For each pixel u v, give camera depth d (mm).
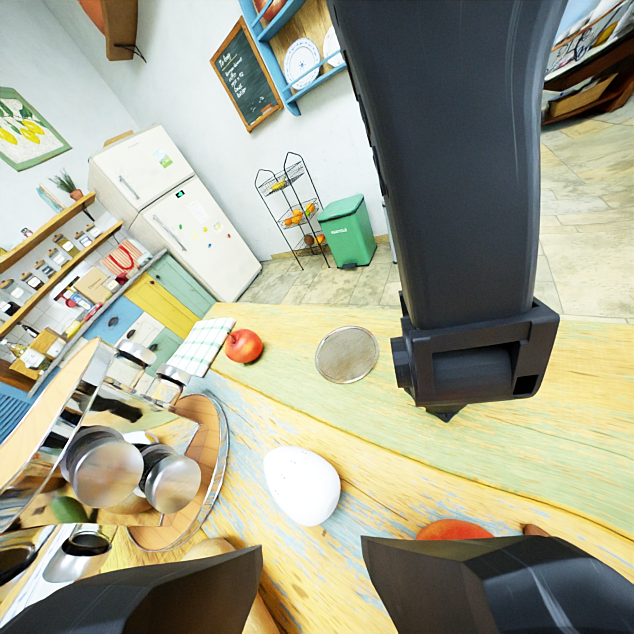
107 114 1496
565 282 818
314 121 1228
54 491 123
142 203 1449
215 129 1525
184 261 1841
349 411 226
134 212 1495
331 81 1003
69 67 1247
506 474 131
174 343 1909
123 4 921
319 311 362
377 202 1510
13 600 243
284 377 301
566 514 99
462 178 56
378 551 62
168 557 193
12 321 1107
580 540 92
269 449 239
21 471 93
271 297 2026
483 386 89
